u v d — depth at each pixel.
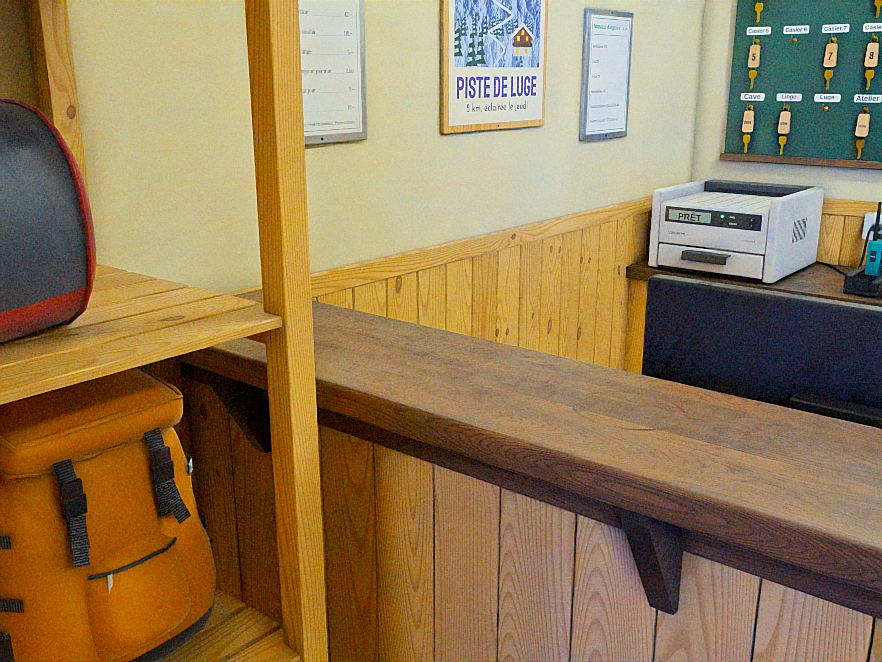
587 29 2.257
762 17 2.647
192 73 1.415
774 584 0.903
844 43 2.521
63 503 0.956
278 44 0.913
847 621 0.862
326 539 1.364
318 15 1.575
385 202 1.814
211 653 1.123
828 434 0.949
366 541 1.304
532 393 1.073
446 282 2.014
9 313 0.844
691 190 2.715
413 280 1.921
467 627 1.207
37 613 0.967
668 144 2.749
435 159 1.910
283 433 1.041
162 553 1.047
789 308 1.093
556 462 0.911
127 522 1.030
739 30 2.697
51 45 1.193
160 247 1.428
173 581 1.051
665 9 2.577
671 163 2.789
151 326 0.958
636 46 2.486
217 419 1.479
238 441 1.455
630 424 0.978
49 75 1.198
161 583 1.035
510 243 2.172
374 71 1.723
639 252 2.723
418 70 1.818
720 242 2.483
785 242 2.439
